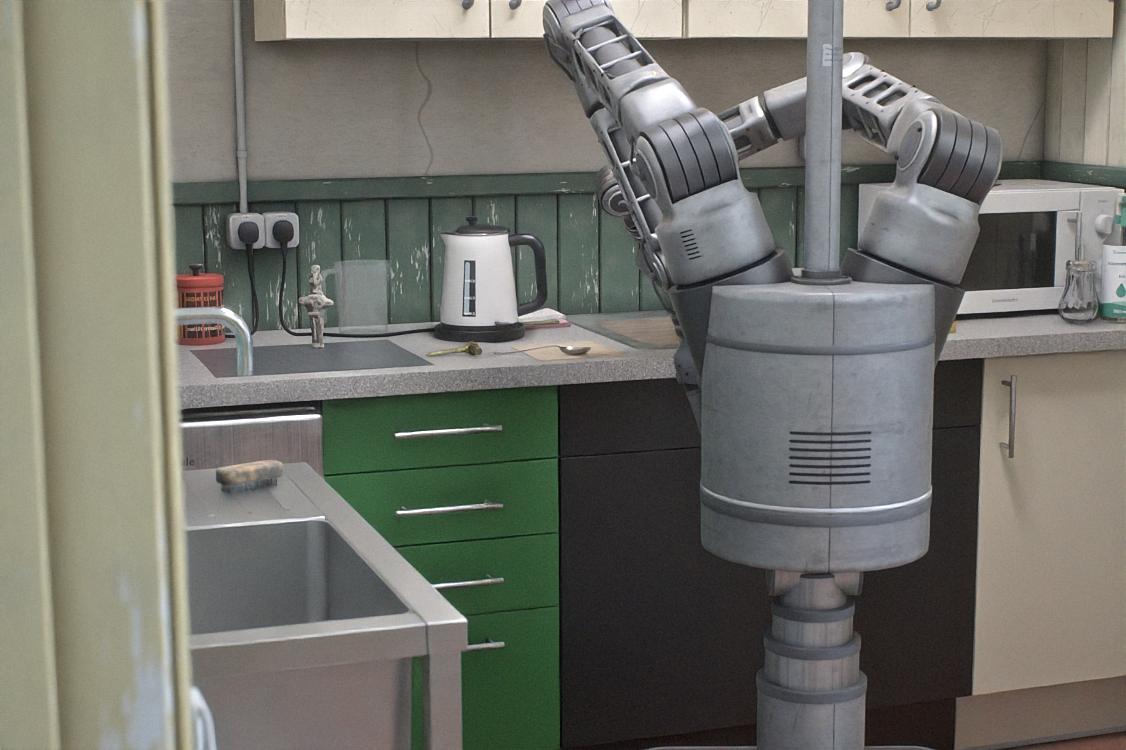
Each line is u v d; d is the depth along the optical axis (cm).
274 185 389.5
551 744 366.6
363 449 345.3
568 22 315.4
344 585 237.4
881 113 302.3
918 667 390.8
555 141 409.0
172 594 80.4
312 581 247.6
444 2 363.9
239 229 384.1
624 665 369.0
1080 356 391.7
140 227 76.1
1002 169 443.8
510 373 347.9
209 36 382.0
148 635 78.8
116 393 76.8
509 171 406.7
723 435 281.4
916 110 291.5
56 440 76.3
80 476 76.8
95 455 76.9
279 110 388.9
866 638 385.7
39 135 74.3
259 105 387.4
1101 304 399.3
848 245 435.5
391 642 199.3
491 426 348.2
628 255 418.6
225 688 198.8
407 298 403.8
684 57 415.5
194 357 360.2
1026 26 405.3
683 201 281.8
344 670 202.7
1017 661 398.4
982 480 388.7
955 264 282.8
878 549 277.3
